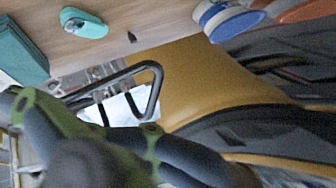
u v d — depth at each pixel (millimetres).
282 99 1356
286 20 467
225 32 456
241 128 1215
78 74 2324
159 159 90
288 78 3345
